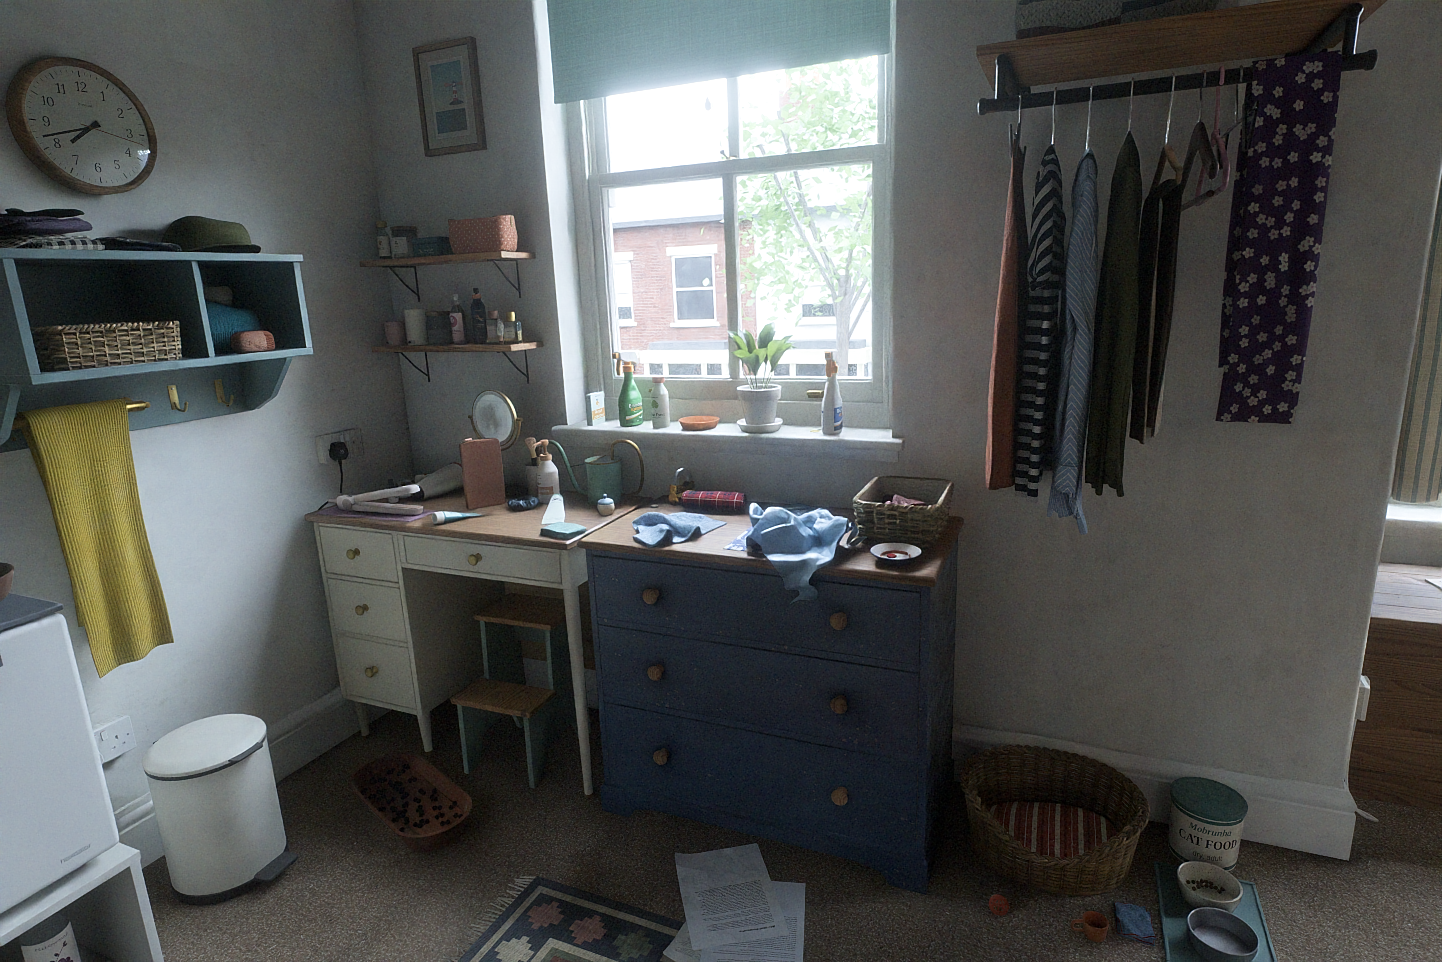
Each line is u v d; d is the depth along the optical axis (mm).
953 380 1974
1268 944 1623
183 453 2038
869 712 1761
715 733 1940
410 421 2718
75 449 1724
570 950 1678
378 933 1751
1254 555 1800
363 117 2485
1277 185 1368
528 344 2360
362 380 2539
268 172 2206
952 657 2065
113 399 1869
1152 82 1410
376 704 2425
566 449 2487
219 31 2060
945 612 1885
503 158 2339
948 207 1888
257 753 1892
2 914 1379
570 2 2188
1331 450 1697
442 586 2402
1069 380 1385
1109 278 1338
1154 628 1920
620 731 2059
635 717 2029
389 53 2413
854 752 1799
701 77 2086
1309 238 1362
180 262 1781
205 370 2063
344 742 2513
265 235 2209
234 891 1868
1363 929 1656
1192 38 1443
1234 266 1451
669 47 2107
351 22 2425
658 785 2050
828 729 1812
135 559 1854
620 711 2044
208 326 1809
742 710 1894
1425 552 2330
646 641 1960
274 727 2309
